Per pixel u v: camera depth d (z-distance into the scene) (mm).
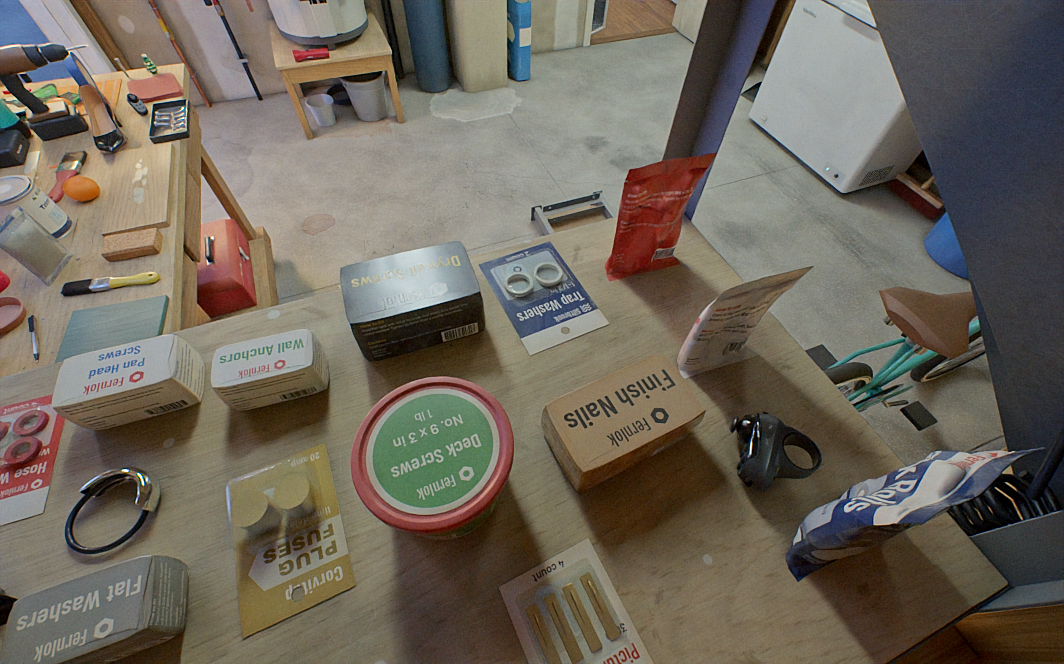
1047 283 333
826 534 282
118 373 350
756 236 2560
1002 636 381
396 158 2857
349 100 3173
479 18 2988
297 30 2578
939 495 242
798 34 2707
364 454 293
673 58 3782
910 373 1912
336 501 340
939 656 403
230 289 1796
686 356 404
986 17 322
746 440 360
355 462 288
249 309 1893
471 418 309
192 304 1219
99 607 266
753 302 356
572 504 346
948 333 1129
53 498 335
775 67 2910
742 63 409
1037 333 347
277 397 378
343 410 383
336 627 296
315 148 2887
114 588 272
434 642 293
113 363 355
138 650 281
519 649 293
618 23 4143
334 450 363
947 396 2004
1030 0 300
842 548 281
